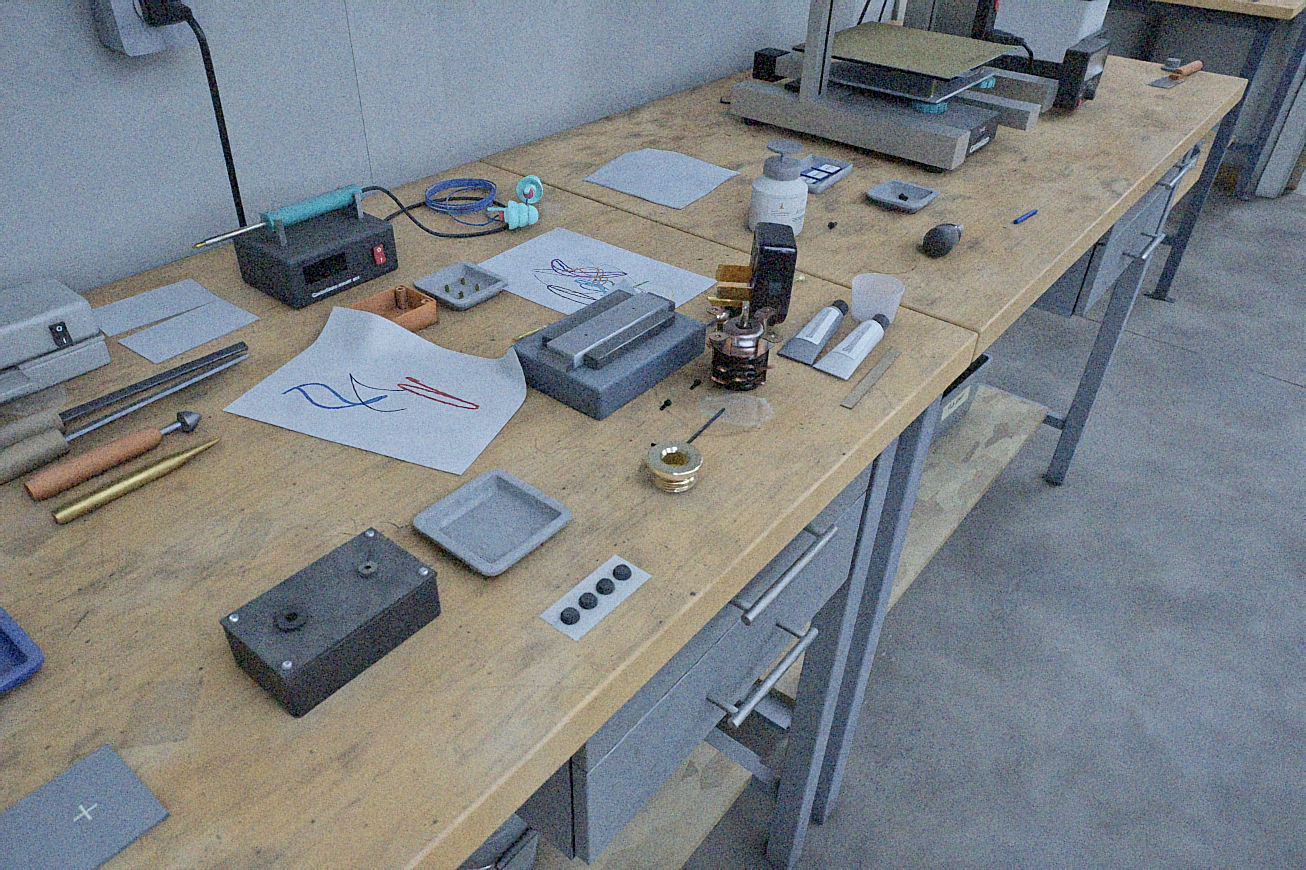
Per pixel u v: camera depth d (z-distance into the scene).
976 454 1.902
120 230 0.866
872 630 1.157
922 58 1.248
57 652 0.514
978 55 1.270
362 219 0.887
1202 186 2.683
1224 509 2.062
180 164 0.886
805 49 1.203
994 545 1.944
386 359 0.771
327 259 0.840
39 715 0.480
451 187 1.089
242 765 0.459
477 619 0.542
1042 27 1.519
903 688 1.632
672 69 1.418
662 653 0.552
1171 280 2.851
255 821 0.435
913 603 1.801
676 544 0.599
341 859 0.421
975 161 1.219
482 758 0.466
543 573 0.574
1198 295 2.929
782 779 1.244
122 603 0.545
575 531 0.607
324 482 0.641
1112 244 1.437
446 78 1.091
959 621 1.765
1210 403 2.416
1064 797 1.465
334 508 0.619
